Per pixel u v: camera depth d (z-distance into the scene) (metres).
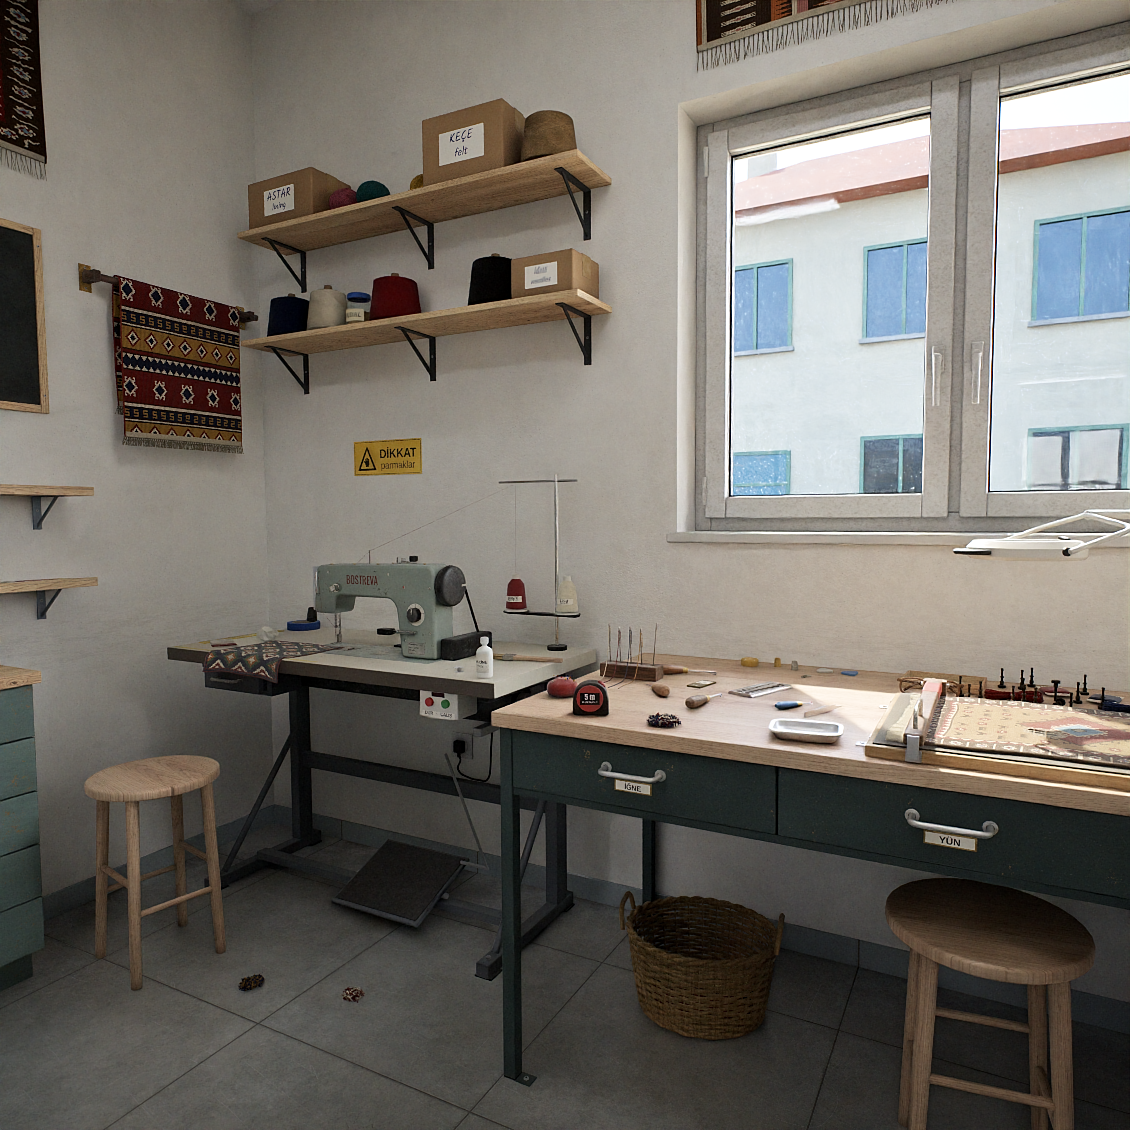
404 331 2.505
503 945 1.673
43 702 2.353
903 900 1.455
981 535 1.902
